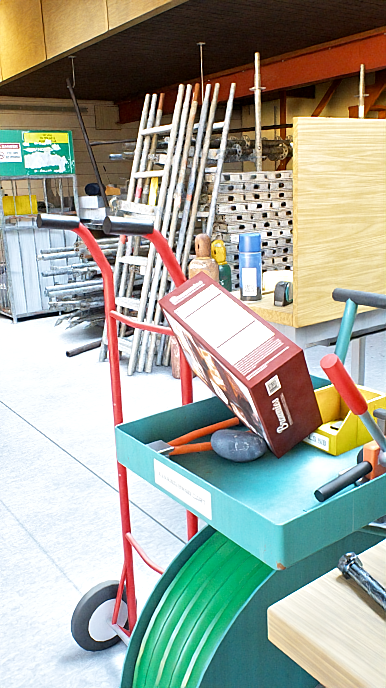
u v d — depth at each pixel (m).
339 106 8.505
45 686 1.580
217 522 0.806
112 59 5.894
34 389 3.936
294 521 0.716
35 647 1.716
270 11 4.463
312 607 0.545
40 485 2.655
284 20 4.737
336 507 0.759
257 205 4.717
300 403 0.956
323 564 0.961
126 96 8.381
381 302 1.138
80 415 3.449
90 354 4.700
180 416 1.095
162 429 1.076
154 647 0.957
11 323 5.925
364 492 0.789
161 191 3.991
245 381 0.882
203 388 3.805
